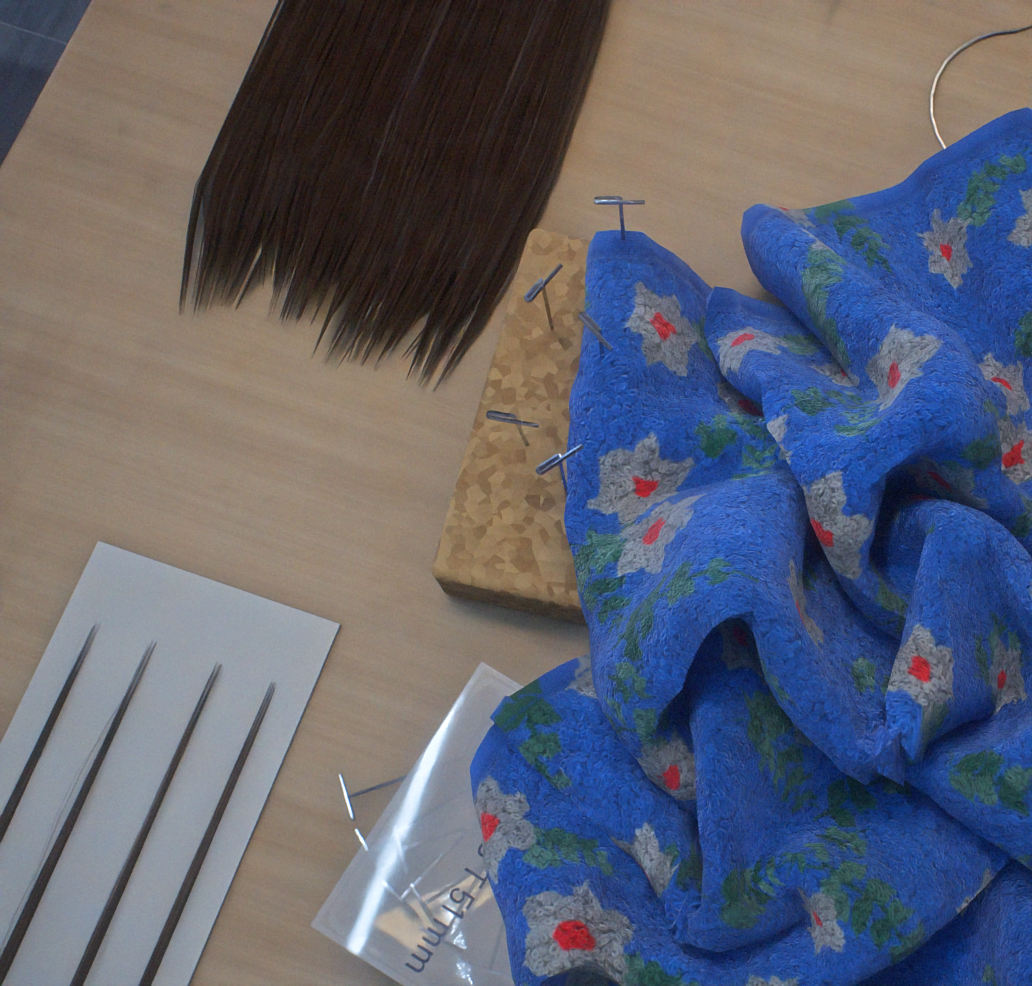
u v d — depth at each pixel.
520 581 0.365
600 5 0.432
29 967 0.354
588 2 0.433
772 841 0.331
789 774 0.335
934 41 0.441
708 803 0.317
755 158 0.427
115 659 0.376
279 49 0.422
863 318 0.351
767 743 0.331
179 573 0.383
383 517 0.391
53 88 0.423
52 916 0.358
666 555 0.329
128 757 0.369
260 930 0.360
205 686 0.375
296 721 0.374
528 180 0.414
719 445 0.353
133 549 0.386
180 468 0.393
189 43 0.429
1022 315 0.395
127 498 0.390
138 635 0.378
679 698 0.340
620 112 0.429
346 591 0.385
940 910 0.329
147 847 0.363
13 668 0.376
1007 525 0.346
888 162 0.428
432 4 0.430
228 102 0.425
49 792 0.366
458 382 0.403
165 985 0.354
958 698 0.325
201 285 0.402
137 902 0.359
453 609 0.385
